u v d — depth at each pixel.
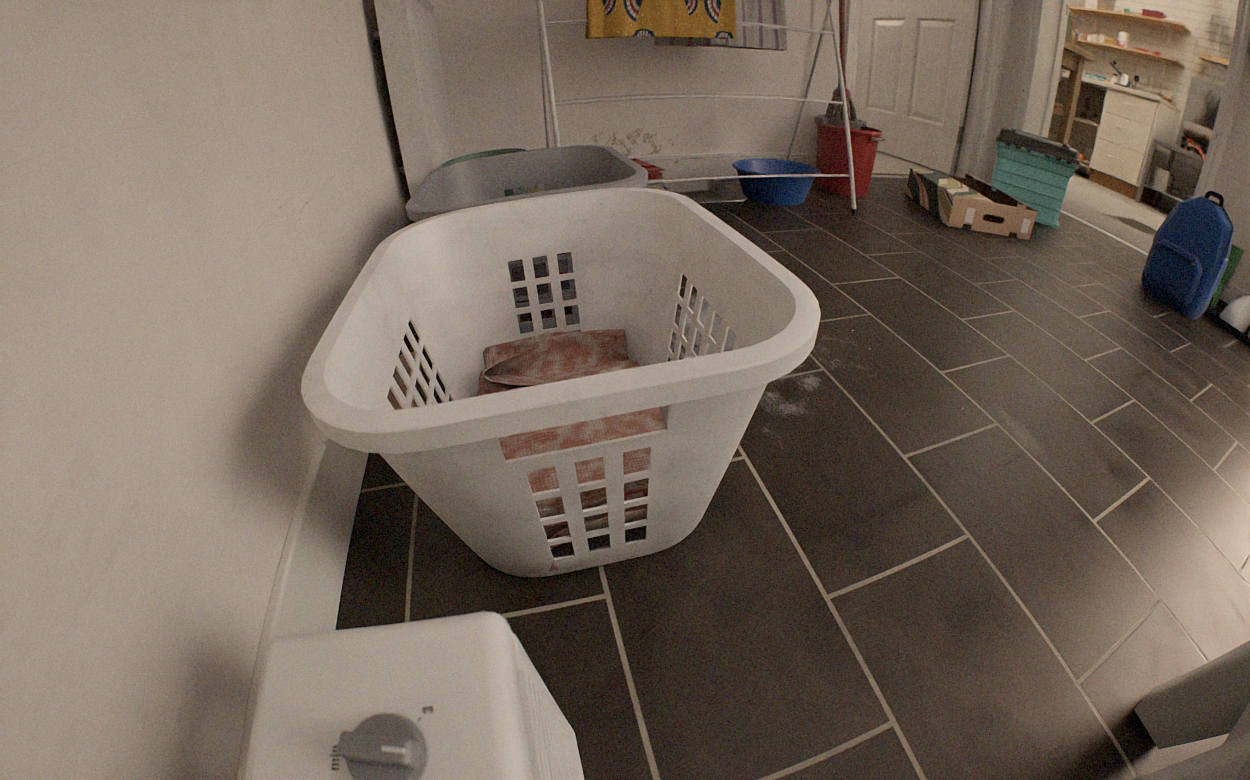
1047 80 1.470
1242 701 0.129
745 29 1.162
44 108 0.121
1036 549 0.407
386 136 0.897
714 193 1.521
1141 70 2.165
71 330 0.160
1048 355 0.704
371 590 0.430
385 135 0.889
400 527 0.496
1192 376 0.621
